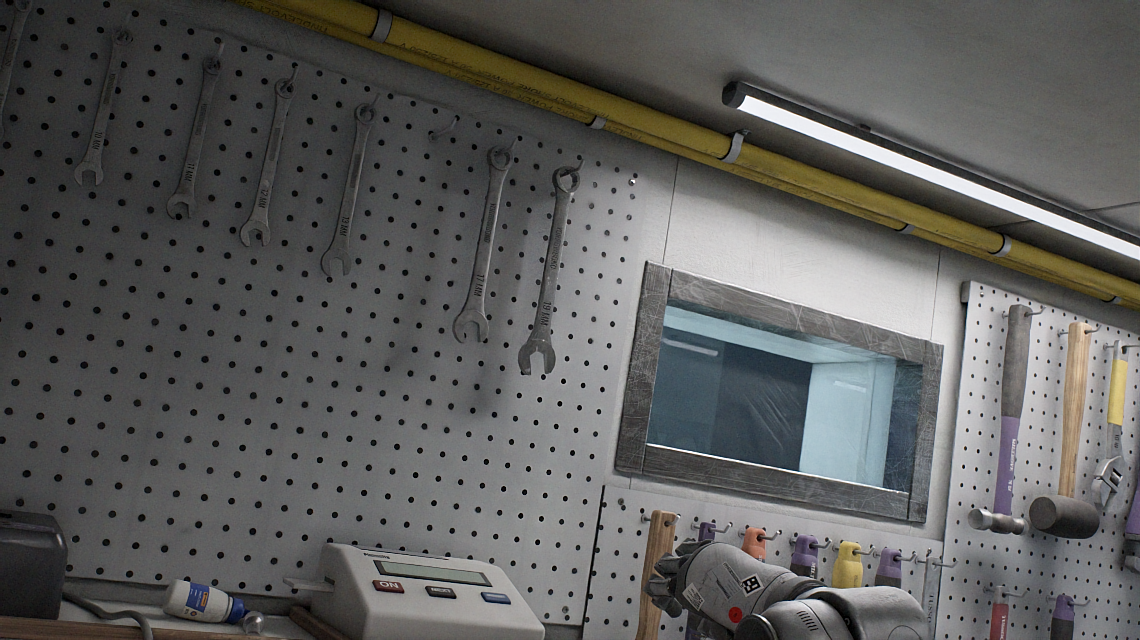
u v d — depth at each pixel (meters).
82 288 0.983
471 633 0.942
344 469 1.087
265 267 1.063
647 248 1.298
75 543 0.967
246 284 1.053
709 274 1.339
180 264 1.025
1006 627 1.474
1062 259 1.554
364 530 1.092
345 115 1.111
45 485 0.958
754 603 0.886
